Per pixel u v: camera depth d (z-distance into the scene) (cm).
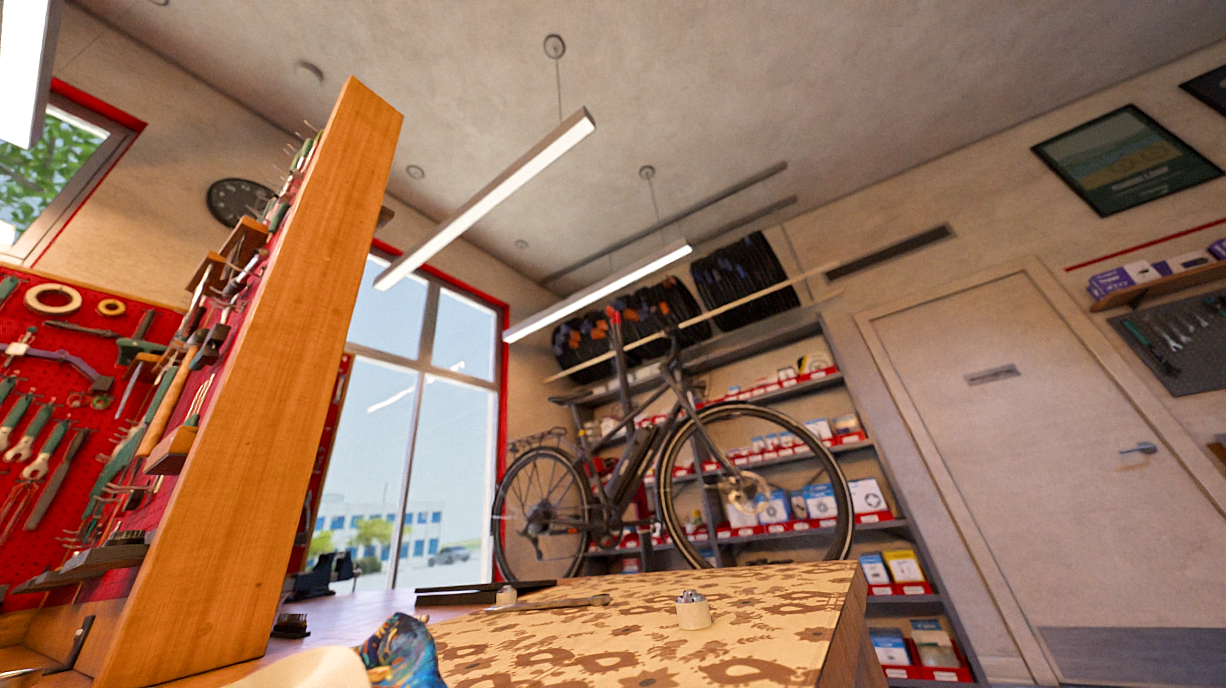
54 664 65.4
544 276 419.3
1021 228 252.0
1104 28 217.8
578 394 198.5
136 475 91.9
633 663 27.9
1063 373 218.8
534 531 183.8
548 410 367.7
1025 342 232.4
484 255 371.1
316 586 138.1
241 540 50.3
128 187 176.4
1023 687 187.1
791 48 219.0
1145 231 218.9
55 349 134.2
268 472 54.9
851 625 36.7
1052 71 239.1
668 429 163.4
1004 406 228.3
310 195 74.9
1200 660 165.9
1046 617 193.5
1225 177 208.4
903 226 294.1
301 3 188.6
